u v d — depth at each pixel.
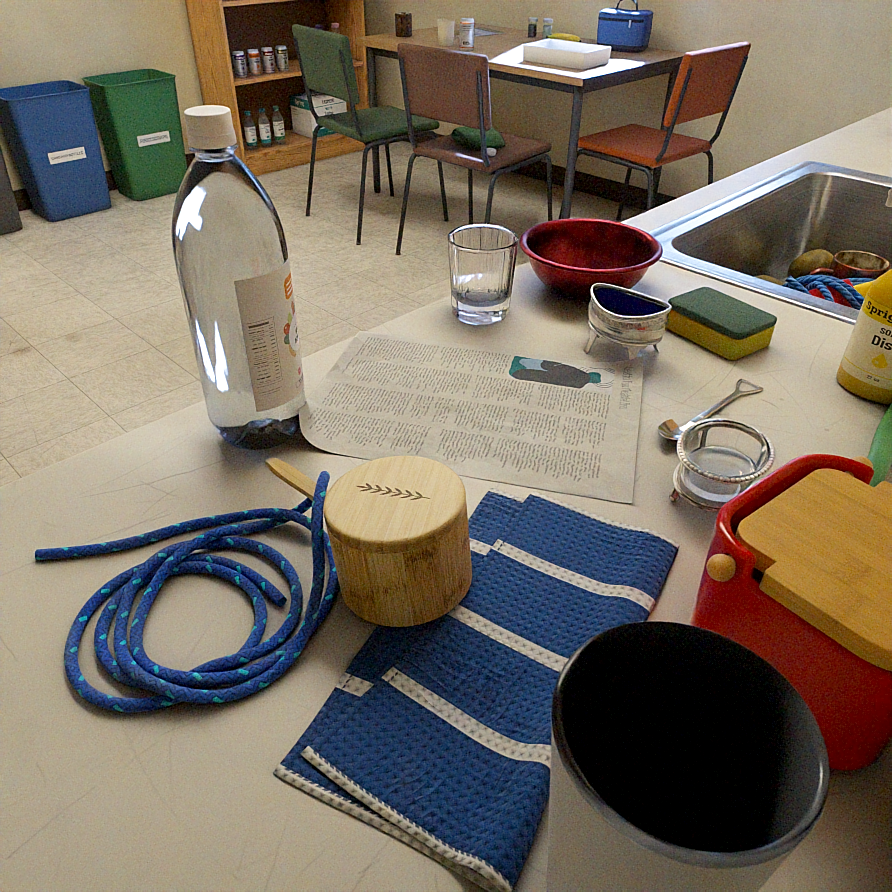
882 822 0.372
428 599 0.453
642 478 0.591
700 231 1.045
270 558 0.512
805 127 3.096
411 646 0.456
